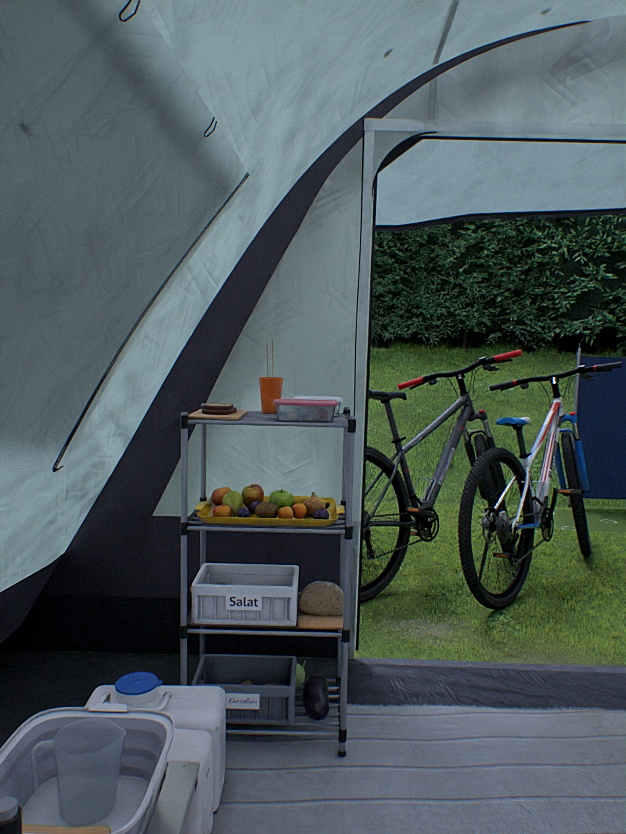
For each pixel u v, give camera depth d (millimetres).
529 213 2862
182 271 1846
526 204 2824
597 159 2604
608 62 2038
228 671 2062
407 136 2087
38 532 1985
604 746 1941
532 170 2643
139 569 2401
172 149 1314
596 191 2763
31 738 1248
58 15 909
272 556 2387
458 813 1641
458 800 1690
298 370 2247
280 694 1873
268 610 1858
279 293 2191
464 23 1820
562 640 2668
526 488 3143
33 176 1069
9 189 1049
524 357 8732
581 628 2773
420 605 3007
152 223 1418
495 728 2022
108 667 2353
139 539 2375
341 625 1864
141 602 2428
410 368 8170
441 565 3587
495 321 9667
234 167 1586
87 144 1116
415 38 1772
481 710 2122
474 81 2051
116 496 2341
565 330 9195
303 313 2206
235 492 1954
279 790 1712
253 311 2203
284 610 1858
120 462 2314
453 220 2875
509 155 2564
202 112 1316
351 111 1974
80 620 2446
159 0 1064
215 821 1594
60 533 2167
